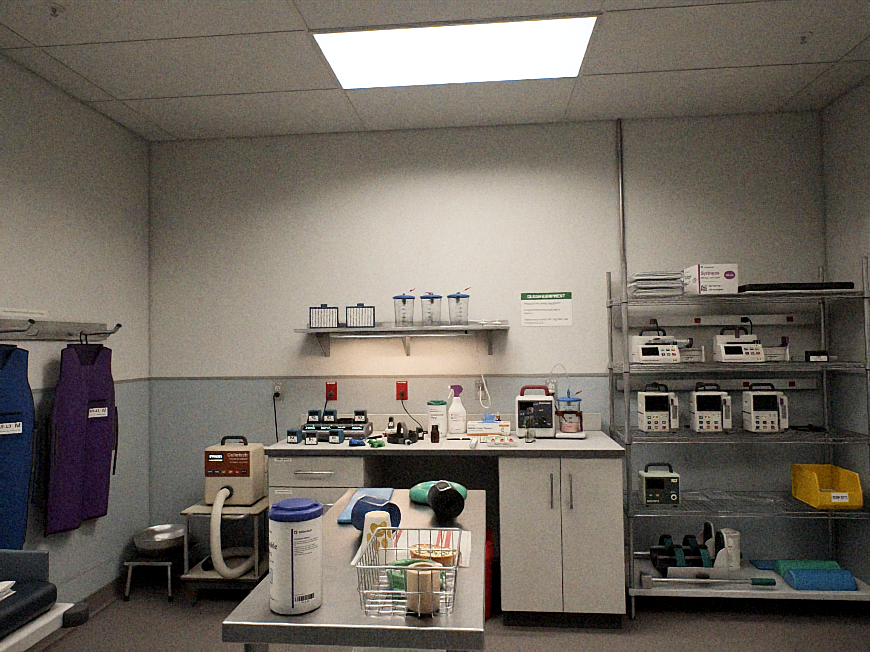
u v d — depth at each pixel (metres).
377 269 3.884
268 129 3.859
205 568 3.541
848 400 3.432
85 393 3.203
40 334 3.015
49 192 3.115
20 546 2.747
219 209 3.994
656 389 3.663
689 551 3.542
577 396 3.743
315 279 3.920
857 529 3.369
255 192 3.975
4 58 2.837
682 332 3.698
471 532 1.745
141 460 3.894
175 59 2.901
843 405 3.481
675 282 3.323
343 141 3.931
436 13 2.529
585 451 3.065
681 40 2.787
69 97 3.278
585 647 2.930
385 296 3.874
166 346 3.998
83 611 2.008
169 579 3.539
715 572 3.228
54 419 2.959
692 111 3.656
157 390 3.994
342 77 3.108
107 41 2.722
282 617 1.217
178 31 2.644
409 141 3.891
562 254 3.779
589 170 3.780
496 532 3.763
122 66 2.966
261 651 1.225
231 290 3.969
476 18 2.573
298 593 1.229
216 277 3.981
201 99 3.375
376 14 2.530
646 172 3.748
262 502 3.638
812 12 2.563
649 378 3.707
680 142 3.734
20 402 2.744
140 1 2.411
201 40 2.725
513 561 3.102
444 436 3.507
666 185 3.734
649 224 3.736
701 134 3.724
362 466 3.189
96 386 3.311
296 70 3.036
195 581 3.458
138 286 3.896
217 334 3.969
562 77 3.140
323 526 1.823
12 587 1.958
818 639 2.976
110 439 3.385
